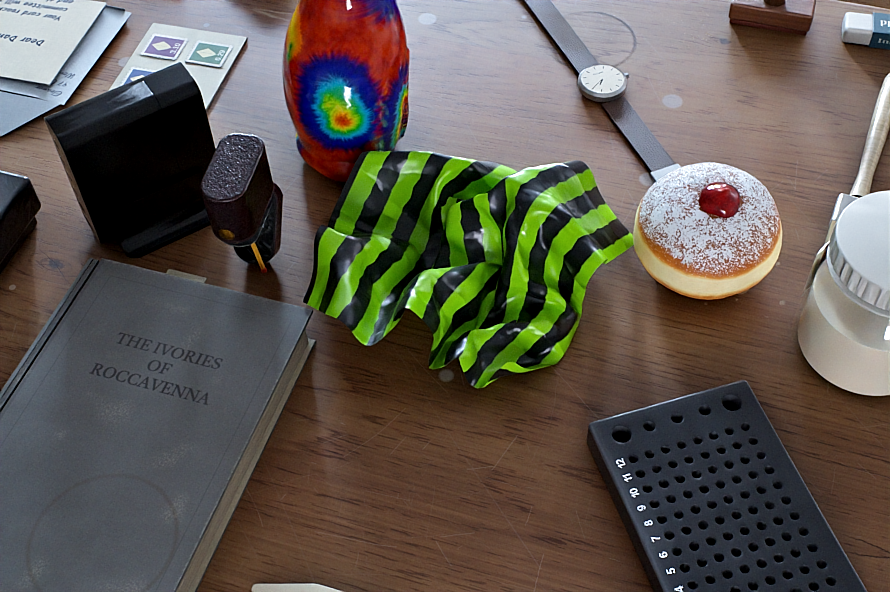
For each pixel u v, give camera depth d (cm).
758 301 66.8
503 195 66.0
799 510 56.2
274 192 67.2
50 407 60.1
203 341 62.5
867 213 58.6
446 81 79.7
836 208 69.6
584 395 63.1
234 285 68.7
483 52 81.5
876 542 57.1
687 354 64.6
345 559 57.4
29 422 59.6
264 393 60.3
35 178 74.9
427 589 56.3
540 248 65.3
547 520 58.4
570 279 64.8
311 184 73.8
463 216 67.5
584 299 67.3
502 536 57.9
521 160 74.6
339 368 64.7
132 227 69.9
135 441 58.7
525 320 63.8
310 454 61.3
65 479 57.4
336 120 69.2
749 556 54.7
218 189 61.7
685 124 76.2
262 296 68.1
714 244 63.4
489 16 84.0
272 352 61.9
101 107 65.1
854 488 59.0
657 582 54.6
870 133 73.8
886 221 58.2
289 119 77.7
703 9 83.7
